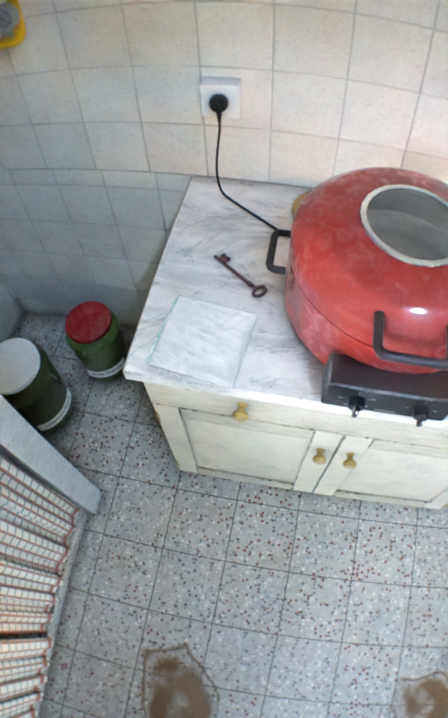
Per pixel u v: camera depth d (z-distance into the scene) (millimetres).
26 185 1239
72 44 832
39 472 1042
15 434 917
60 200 1275
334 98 860
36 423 1504
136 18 768
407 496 1293
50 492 1154
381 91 818
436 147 895
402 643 1212
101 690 1174
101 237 1391
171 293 939
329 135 943
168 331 891
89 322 1506
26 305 1846
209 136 1010
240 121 959
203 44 806
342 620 1267
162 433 1599
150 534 1429
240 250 989
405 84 788
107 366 1612
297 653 1225
